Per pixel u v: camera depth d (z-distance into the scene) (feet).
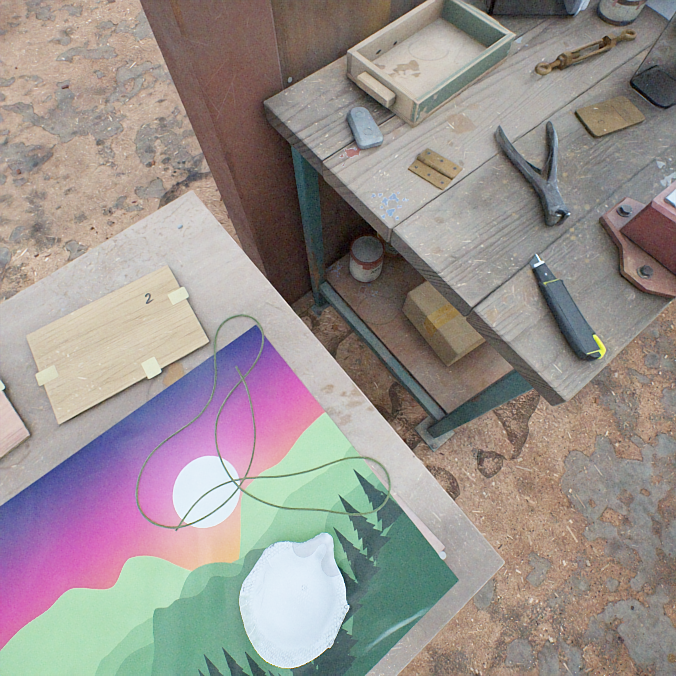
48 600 1.702
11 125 6.192
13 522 1.810
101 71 6.602
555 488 4.294
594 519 4.185
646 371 4.745
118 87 6.469
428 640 1.648
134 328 2.108
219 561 1.750
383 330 4.281
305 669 1.612
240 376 2.028
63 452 1.921
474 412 3.031
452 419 3.544
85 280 2.252
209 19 1.941
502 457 4.410
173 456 1.907
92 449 1.921
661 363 4.779
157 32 2.203
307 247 3.889
